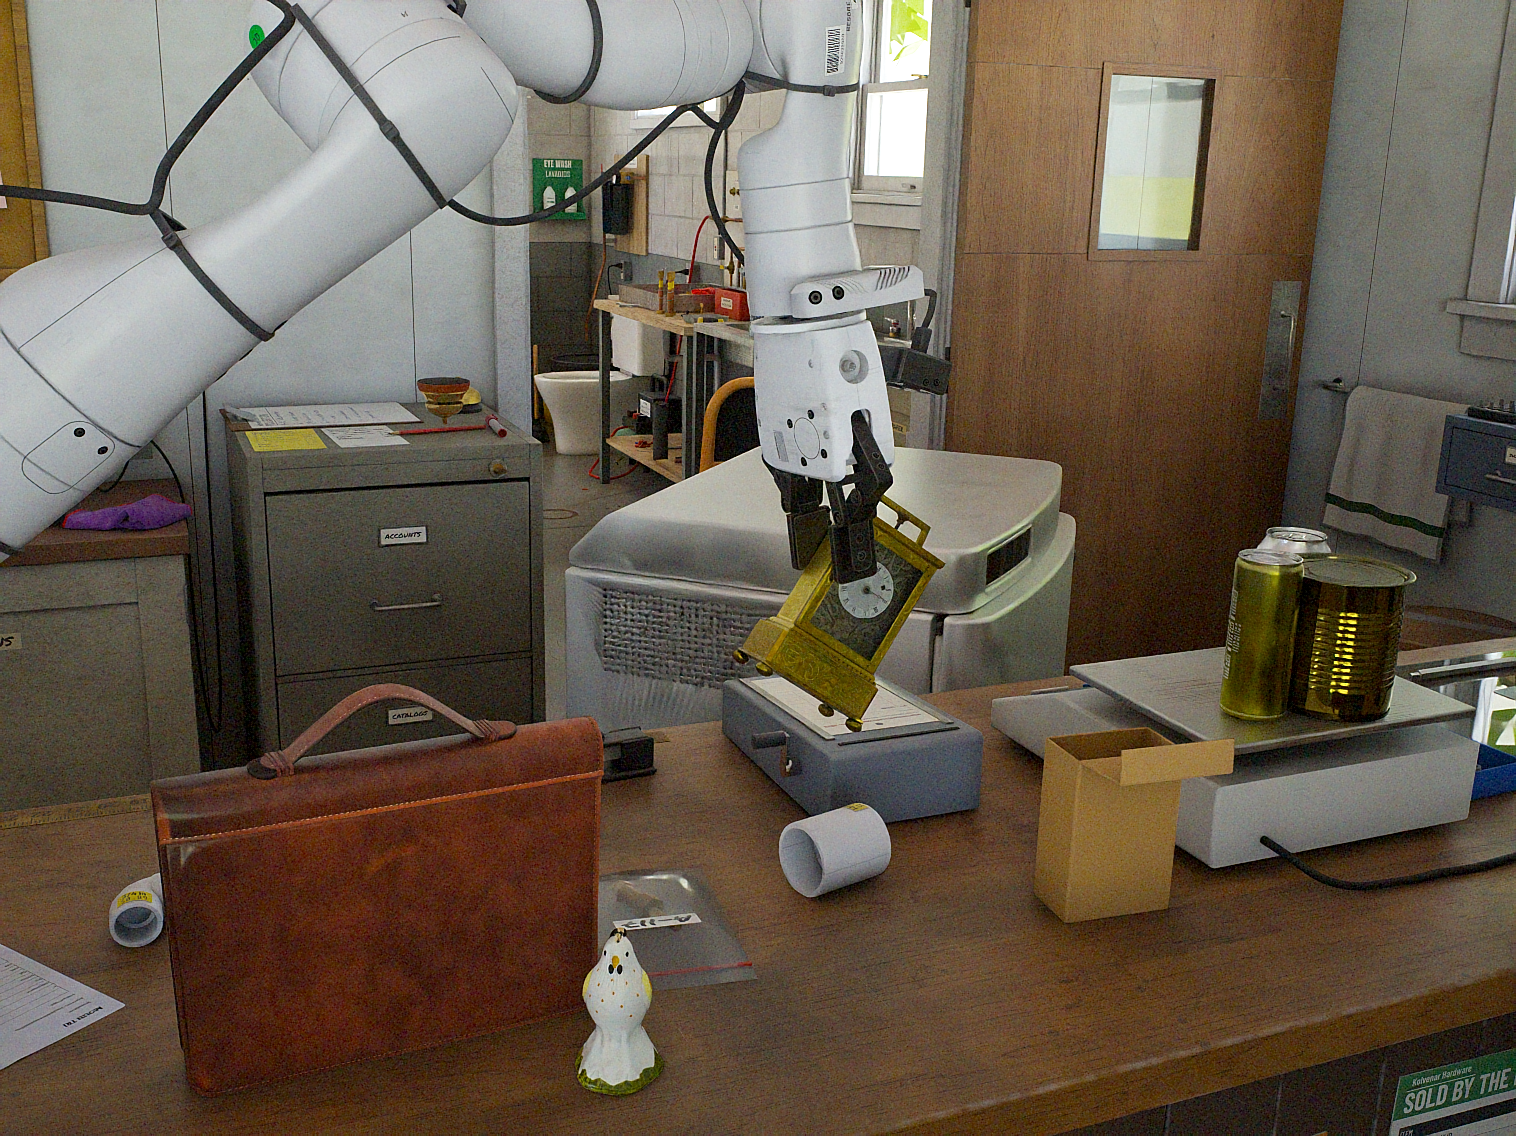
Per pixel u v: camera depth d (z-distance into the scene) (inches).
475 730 35.74
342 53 25.04
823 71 34.64
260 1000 34.26
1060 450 130.01
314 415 102.03
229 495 106.50
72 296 24.79
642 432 285.53
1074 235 125.10
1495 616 118.11
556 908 37.15
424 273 107.95
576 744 36.48
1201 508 137.13
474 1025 37.00
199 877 33.00
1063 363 127.88
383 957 35.38
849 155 223.76
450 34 25.46
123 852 46.49
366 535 92.07
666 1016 38.26
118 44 96.70
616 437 275.28
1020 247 123.55
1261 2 125.87
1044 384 127.73
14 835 47.46
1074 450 130.53
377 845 34.62
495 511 94.92
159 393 25.80
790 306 36.29
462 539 94.54
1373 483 131.04
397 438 94.97
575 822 36.85
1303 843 47.50
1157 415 132.75
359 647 93.68
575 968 37.85
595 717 87.87
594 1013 34.97
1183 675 51.92
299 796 33.56
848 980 40.18
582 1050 36.29
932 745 49.60
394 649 94.60
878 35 219.50
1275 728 47.10
